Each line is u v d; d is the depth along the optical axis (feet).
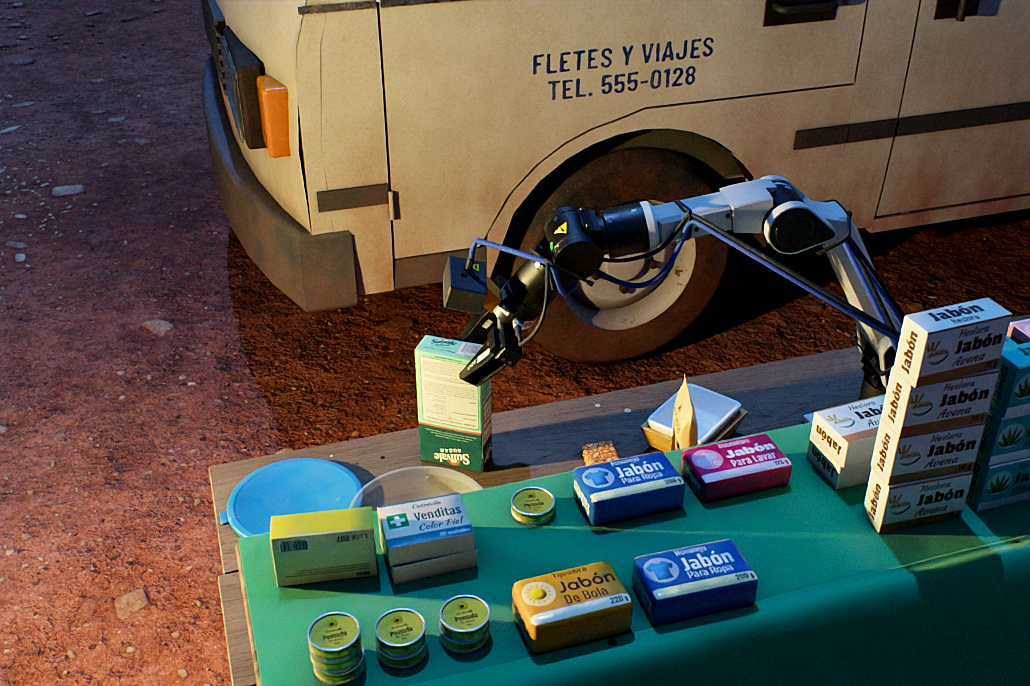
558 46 8.221
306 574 3.375
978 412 3.425
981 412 3.429
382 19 7.735
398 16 7.759
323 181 8.201
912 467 3.475
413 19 7.800
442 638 3.174
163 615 7.536
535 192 9.203
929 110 9.550
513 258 9.267
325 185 8.223
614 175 9.041
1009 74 9.611
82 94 16.282
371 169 8.265
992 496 3.655
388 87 7.983
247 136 8.400
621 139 9.056
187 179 13.700
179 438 9.212
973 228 12.510
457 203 8.635
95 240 12.289
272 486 4.740
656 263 9.729
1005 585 3.481
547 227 4.328
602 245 4.281
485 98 8.252
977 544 3.543
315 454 4.972
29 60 17.568
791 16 8.674
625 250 4.266
